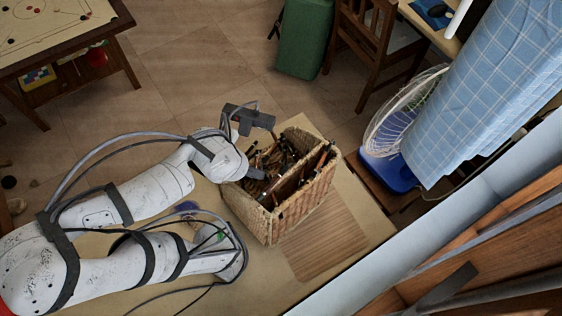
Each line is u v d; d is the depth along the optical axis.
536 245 0.393
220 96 2.325
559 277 0.239
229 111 0.837
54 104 2.267
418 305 0.492
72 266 0.466
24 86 2.029
